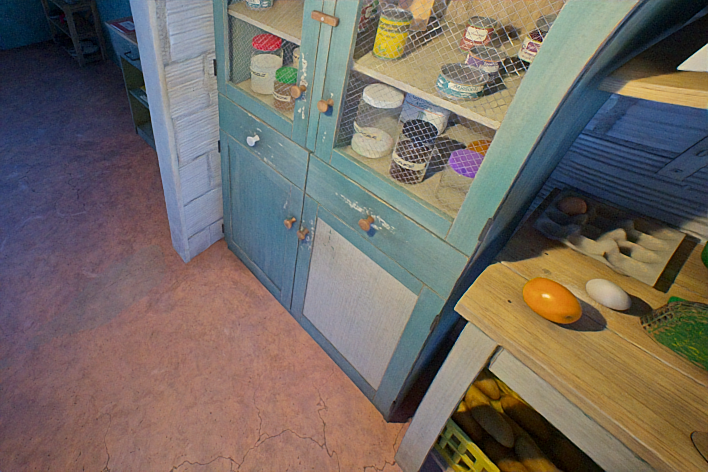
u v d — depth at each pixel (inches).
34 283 69.43
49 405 55.19
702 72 23.99
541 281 30.00
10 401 55.94
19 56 143.38
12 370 58.70
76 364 58.88
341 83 35.42
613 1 20.40
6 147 100.36
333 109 37.45
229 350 60.30
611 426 26.86
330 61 35.45
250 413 53.89
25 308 65.83
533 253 34.97
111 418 53.70
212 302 66.51
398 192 35.17
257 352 60.10
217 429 52.54
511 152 26.25
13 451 52.32
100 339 61.68
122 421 53.41
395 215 36.51
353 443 51.78
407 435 46.40
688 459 26.21
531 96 24.11
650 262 34.55
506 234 42.40
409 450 47.29
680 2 25.41
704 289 33.96
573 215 37.46
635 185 37.82
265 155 50.28
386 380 48.27
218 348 60.53
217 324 63.50
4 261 73.11
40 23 151.20
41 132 105.71
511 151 26.22
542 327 29.96
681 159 35.34
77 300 66.82
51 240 76.86
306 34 36.51
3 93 122.06
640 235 36.48
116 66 137.82
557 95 23.14
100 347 60.72
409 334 41.55
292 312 61.69
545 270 33.68
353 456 50.90
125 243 76.25
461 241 31.98
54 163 95.39
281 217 53.69
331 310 52.68
